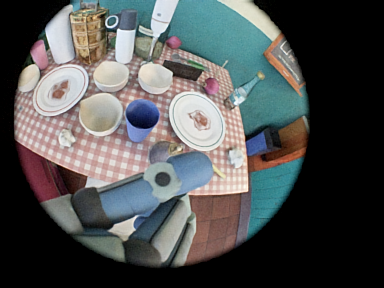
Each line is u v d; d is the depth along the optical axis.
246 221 0.836
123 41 0.372
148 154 0.332
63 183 0.686
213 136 0.410
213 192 0.329
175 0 0.236
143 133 0.261
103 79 0.390
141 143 0.345
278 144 1.109
